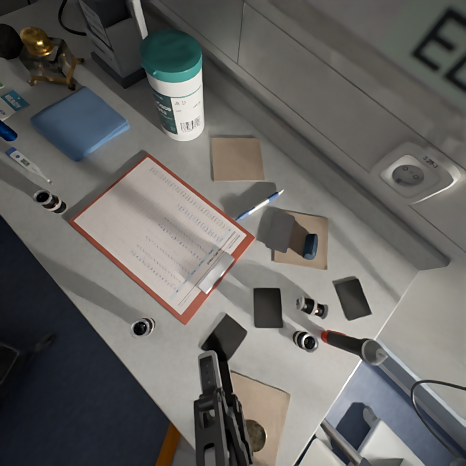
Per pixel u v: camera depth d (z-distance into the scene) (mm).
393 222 459
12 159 477
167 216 469
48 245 432
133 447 1056
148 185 486
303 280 462
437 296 535
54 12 615
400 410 1217
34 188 463
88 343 1163
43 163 481
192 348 404
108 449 1044
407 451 1034
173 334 408
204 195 497
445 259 443
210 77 559
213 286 437
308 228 496
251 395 390
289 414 389
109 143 512
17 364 976
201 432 193
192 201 485
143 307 416
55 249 431
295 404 394
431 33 59
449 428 990
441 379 793
